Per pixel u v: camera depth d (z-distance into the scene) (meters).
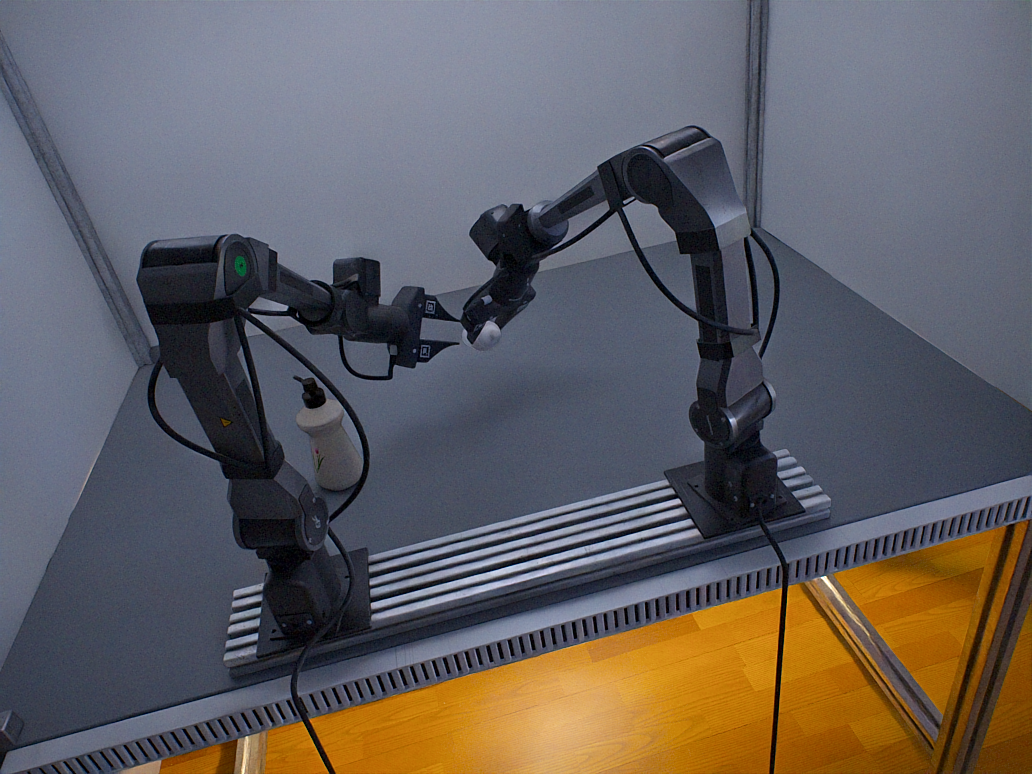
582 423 1.139
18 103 1.251
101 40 1.250
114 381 1.396
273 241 1.479
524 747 1.682
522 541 0.904
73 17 1.226
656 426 1.106
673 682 1.764
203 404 0.684
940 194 1.087
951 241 1.088
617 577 0.874
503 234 1.001
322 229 1.488
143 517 1.101
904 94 1.112
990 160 0.982
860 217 1.289
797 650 1.788
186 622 0.913
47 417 1.133
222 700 0.813
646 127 1.519
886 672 1.467
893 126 1.152
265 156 1.396
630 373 1.237
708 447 0.870
